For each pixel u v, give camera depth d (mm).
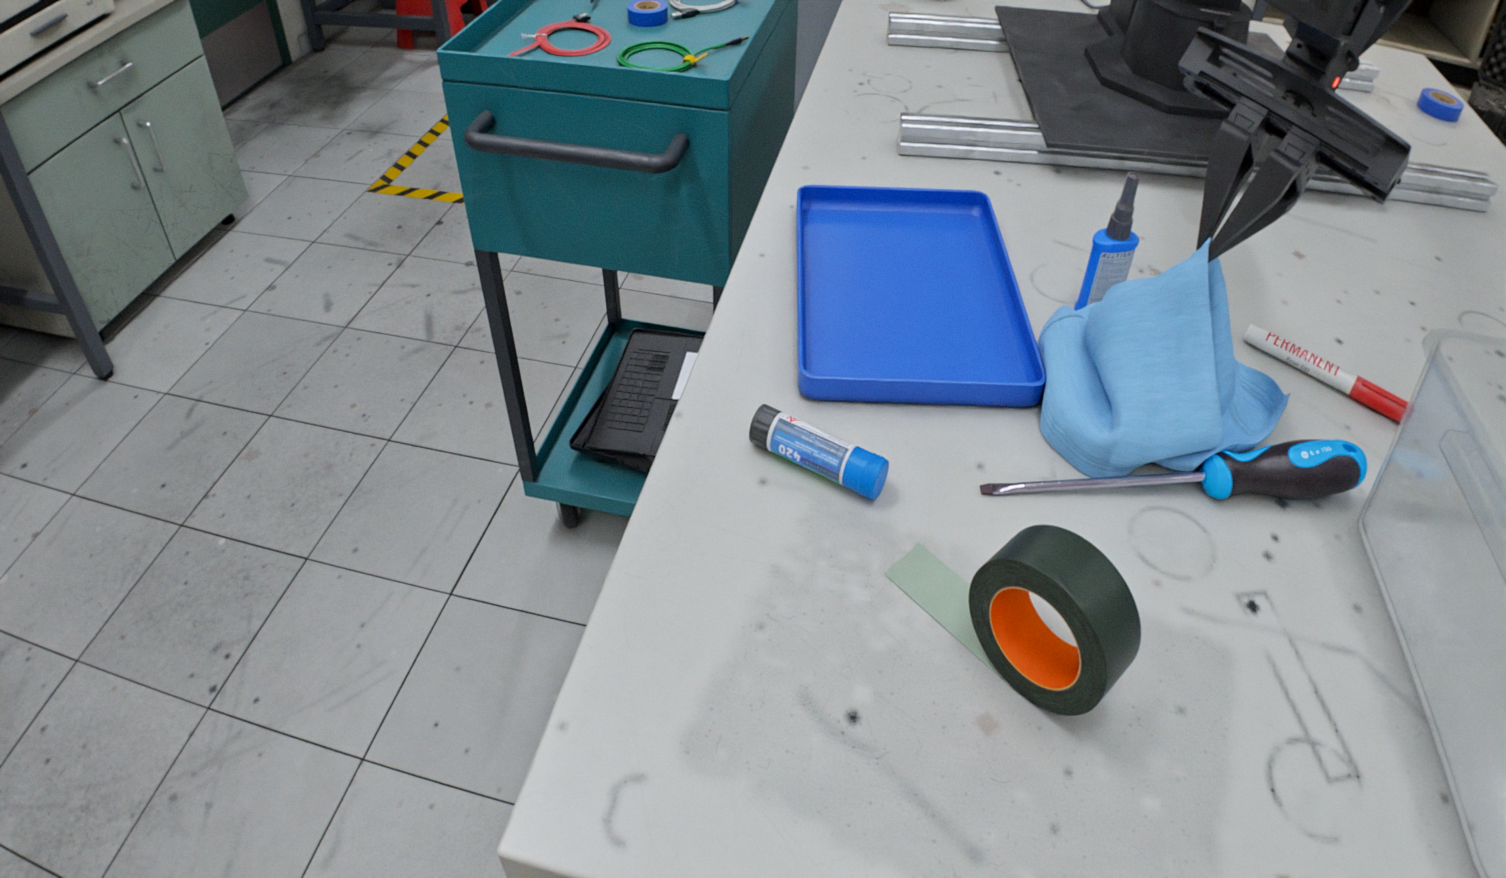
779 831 410
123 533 1582
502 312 1278
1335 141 496
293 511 1634
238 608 1474
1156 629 492
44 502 1631
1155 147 840
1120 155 877
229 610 1470
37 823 1181
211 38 2786
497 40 1152
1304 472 540
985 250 763
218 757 1279
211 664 1393
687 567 518
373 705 1355
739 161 1103
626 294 2145
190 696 1350
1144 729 448
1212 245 544
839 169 870
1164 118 889
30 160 1686
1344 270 765
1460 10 3387
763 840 406
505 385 1359
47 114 1708
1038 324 694
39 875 1127
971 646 482
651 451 1528
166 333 2020
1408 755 433
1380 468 585
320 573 1533
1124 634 411
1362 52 523
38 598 1468
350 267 2217
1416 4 3659
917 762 435
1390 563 525
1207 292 544
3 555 1533
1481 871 386
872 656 477
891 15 1103
